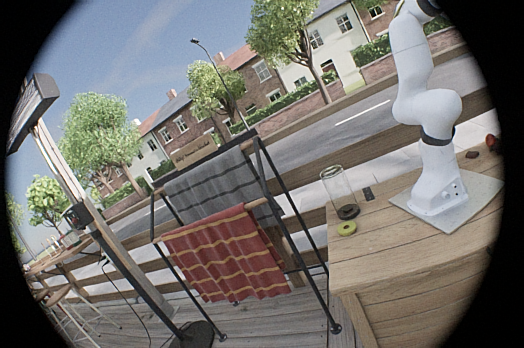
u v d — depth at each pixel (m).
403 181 0.971
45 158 1.110
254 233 1.021
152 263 1.941
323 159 1.173
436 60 0.816
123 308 2.511
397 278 0.591
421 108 0.616
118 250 1.711
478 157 0.801
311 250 1.422
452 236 0.583
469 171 0.753
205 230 1.097
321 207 1.284
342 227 0.890
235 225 1.034
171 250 1.238
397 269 0.602
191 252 1.201
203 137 1.212
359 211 0.942
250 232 1.023
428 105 0.588
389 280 0.601
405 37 0.574
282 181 1.191
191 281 1.288
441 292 0.603
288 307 1.419
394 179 1.026
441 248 0.573
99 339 2.081
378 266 0.650
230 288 1.221
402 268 0.595
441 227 0.625
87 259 2.300
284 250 1.435
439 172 0.675
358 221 0.898
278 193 1.323
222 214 1.039
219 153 1.233
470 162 0.805
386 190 0.984
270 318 1.408
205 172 1.220
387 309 0.681
